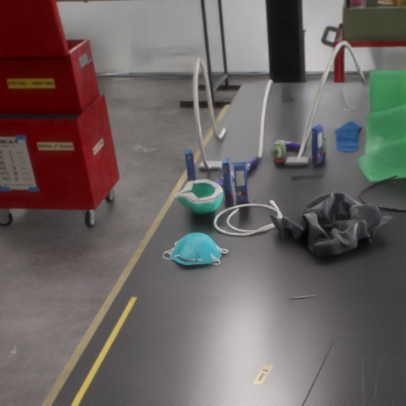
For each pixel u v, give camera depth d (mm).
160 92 6339
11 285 3780
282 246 1838
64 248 4084
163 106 6027
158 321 1588
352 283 1680
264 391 1375
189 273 1750
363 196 2054
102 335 1555
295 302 1626
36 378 3134
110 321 1597
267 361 1450
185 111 5899
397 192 2065
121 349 1510
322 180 2155
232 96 6160
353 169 2211
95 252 4030
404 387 1355
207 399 1363
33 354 3277
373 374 1400
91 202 4130
